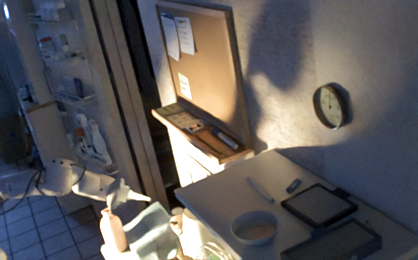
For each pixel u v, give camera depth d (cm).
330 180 96.9
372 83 75.8
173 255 175.8
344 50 79.1
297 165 105.7
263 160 110.5
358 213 86.3
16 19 292.5
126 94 252.6
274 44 98.0
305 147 101.3
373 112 78.0
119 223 181.9
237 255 82.2
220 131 133.8
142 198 150.5
